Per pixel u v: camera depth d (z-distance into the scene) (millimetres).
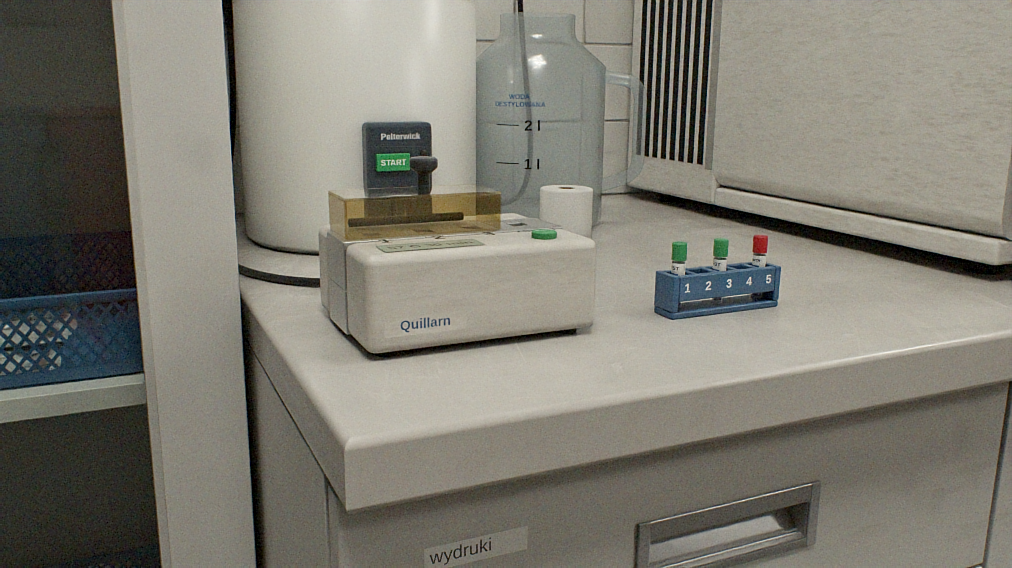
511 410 431
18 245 858
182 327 604
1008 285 703
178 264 595
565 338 549
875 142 798
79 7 887
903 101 767
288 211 785
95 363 664
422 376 478
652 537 518
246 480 647
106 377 673
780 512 585
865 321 595
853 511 593
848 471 582
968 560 660
